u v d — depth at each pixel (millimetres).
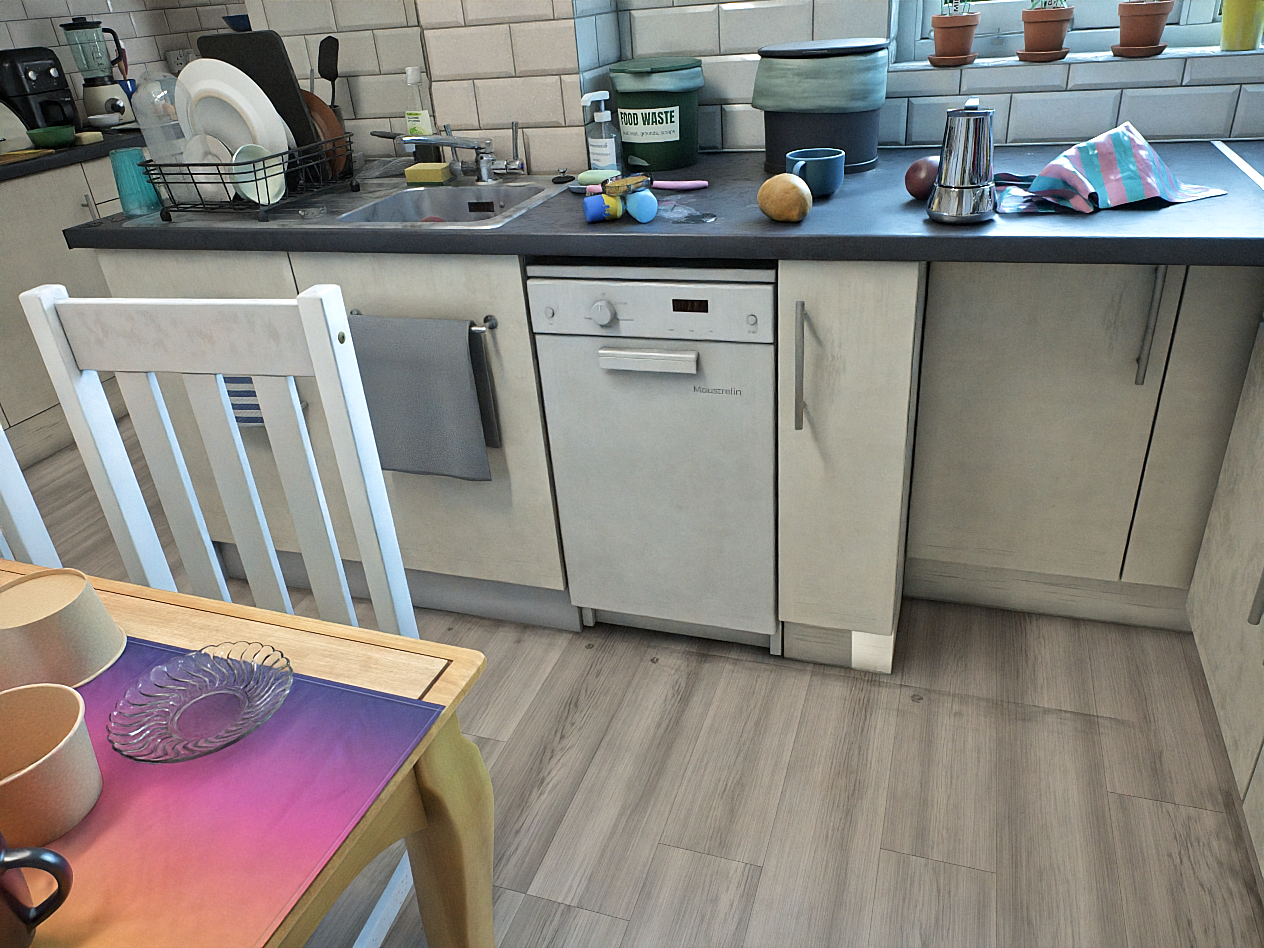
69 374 1127
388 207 1917
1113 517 1755
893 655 1903
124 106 3662
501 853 1543
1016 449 1754
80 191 3133
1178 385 1604
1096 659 1846
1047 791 1568
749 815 1572
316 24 2251
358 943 1169
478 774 879
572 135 1914
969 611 2010
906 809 1558
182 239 1794
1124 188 1378
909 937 1355
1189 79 1735
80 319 1099
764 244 1424
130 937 597
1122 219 1333
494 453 1821
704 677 1889
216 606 930
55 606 822
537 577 1944
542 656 1988
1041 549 1835
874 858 1478
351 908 1472
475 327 1640
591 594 1927
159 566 1287
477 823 885
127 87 3809
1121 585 1891
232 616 912
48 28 3586
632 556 1842
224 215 1918
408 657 829
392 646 849
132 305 1070
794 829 1540
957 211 1356
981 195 1348
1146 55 1735
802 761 1670
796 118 1740
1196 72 1726
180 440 2102
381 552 1137
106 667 845
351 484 1096
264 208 1799
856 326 1459
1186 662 1818
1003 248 1314
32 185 2971
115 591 968
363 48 2241
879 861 1473
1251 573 1392
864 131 1735
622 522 1810
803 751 1691
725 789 1626
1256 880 1393
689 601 1850
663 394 1641
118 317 1084
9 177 2878
